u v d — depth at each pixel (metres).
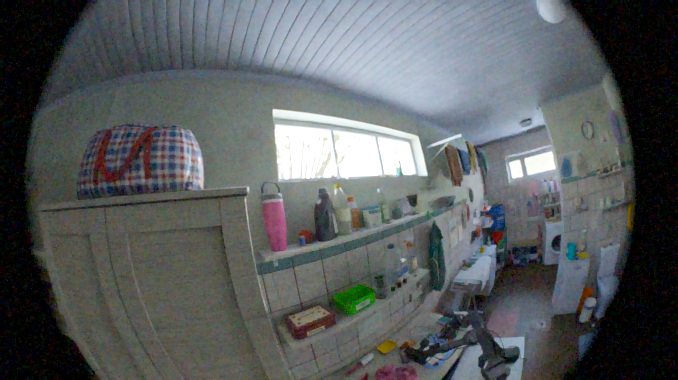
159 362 0.142
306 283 0.819
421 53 0.779
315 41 0.685
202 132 0.678
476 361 0.524
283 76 0.906
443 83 1.068
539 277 1.456
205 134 0.685
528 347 0.554
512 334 0.900
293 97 0.962
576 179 0.743
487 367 0.258
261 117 0.844
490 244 2.156
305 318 0.667
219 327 0.260
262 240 0.754
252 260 0.325
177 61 0.534
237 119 0.776
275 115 0.952
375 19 0.566
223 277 0.294
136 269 0.195
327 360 0.769
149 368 0.116
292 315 0.698
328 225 0.808
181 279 0.247
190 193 0.279
